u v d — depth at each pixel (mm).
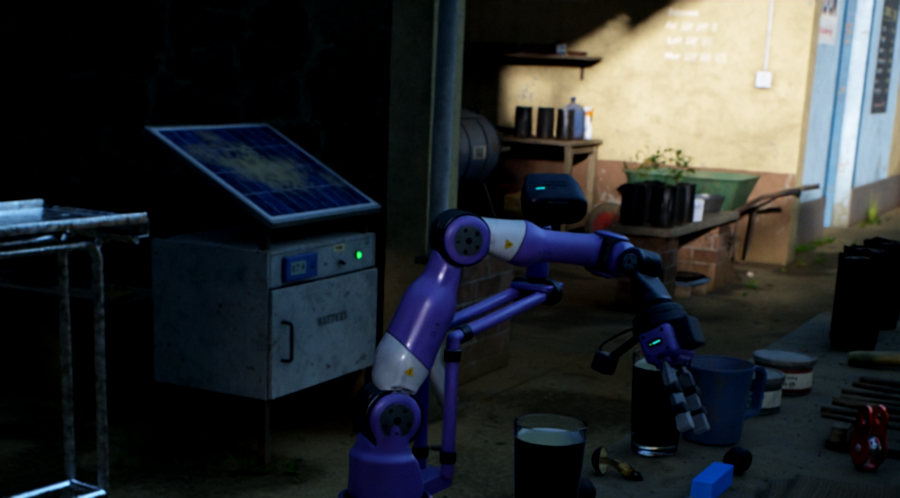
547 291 2020
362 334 4819
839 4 10669
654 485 1714
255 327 4335
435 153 4722
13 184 5689
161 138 4328
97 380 3269
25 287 5234
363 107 4897
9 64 5556
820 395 2230
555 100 10233
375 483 1729
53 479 4336
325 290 4555
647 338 1711
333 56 4899
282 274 4344
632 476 1729
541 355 6437
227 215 5262
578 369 6206
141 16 5216
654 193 7682
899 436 1997
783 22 9395
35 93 5521
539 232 1729
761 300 8257
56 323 5441
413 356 1703
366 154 4935
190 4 5121
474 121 8499
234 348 4389
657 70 9848
